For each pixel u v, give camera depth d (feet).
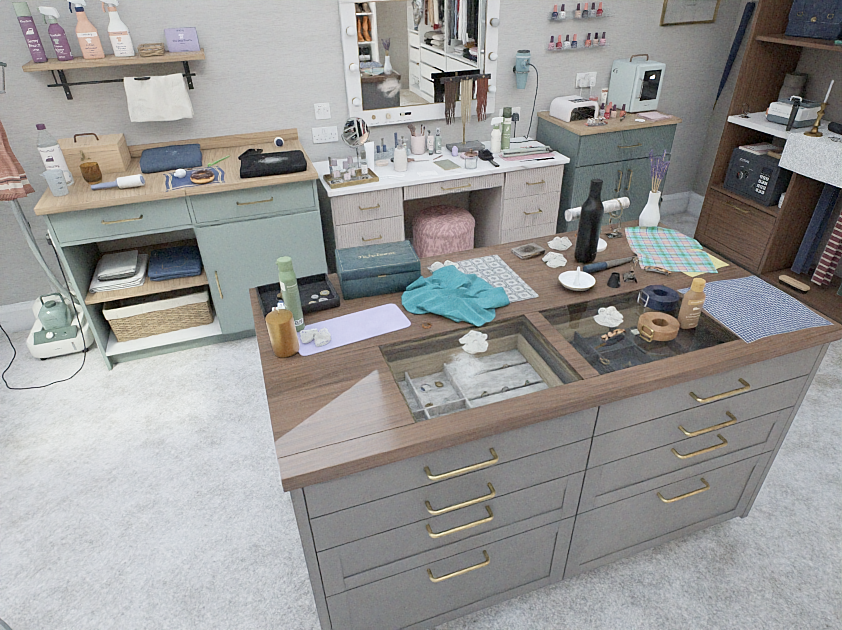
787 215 10.360
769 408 5.238
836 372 8.900
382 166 10.217
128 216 8.173
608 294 5.402
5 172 8.277
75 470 7.532
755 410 5.172
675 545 6.396
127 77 8.512
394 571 4.620
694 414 4.866
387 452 3.769
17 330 10.384
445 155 10.686
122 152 8.851
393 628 5.121
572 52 11.159
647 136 10.798
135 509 6.977
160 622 5.783
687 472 5.365
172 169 8.836
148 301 10.030
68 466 7.595
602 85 11.758
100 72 8.778
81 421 8.331
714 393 4.796
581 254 5.883
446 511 4.204
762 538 6.447
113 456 7.730
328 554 4.215
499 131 10.568
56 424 8.288
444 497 4.317
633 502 5.326
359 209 9.560
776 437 5.584
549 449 4.452
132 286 9.000
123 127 9.276
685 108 12.749
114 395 8.812
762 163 10.584
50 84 8.249
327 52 9.695
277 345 4.591
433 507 4.337
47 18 8.224
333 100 10.144
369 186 9.366
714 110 12.974
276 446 3.825
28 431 8.178
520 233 10.938
